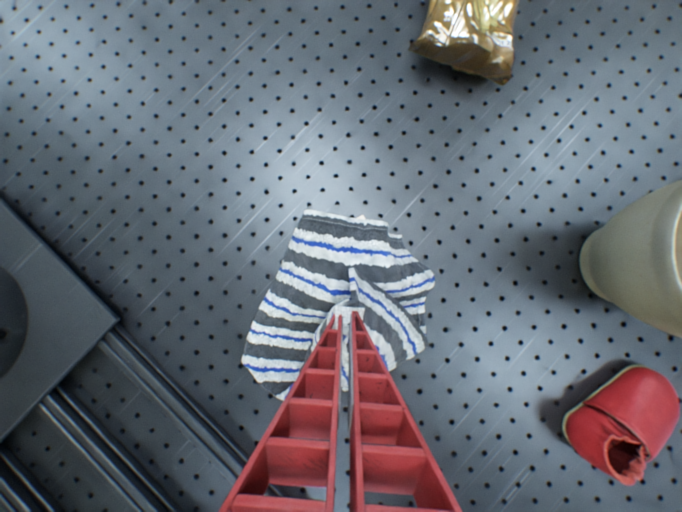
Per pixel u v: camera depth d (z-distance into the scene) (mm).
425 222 294
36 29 317
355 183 298
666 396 250
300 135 303
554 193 294
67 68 313
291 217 296
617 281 226
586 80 304
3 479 260
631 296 218
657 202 205
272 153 302
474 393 279
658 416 242
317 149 301
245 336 286
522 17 311
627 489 270
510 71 279
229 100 307
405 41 310
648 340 281
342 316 152
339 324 142
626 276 216
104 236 297
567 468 272
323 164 310
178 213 298
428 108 304
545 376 280
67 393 279
